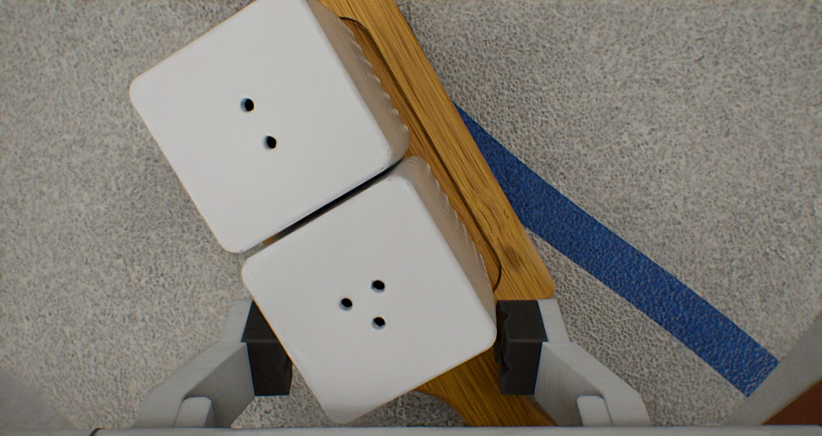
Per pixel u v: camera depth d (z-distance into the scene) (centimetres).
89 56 21.1
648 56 20.0
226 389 15.0
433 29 20.3
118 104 21.2
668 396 21.5
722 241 20.7
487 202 19.7
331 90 13.5
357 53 16.8
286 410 22.4
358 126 13.6
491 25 20.2
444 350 14.2
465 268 14.5
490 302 15.3
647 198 20.7
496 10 20.1
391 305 14.1
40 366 22.5
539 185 20.8
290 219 14.0
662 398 21.5
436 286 14.0
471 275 14.7
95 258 22.0
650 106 20.3
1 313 22.4
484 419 20.8
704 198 20.6
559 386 15.2
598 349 21.5
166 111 13.8
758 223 20.6
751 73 19.9
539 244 21.1
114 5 20.8
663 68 20.1
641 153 20.5
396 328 14.2
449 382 20.7
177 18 20.7
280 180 13.9
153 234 21.8
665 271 21.0
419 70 19.3
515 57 20.3
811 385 21.5
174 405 13.4
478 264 17.1
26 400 23.2
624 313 21.3
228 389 15.0
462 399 20.7
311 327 14.3
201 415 13.3
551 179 20.8
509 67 20.3
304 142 13.7
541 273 20.0
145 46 20.9
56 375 22.6
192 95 13.7
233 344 15.1
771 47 19.8
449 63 20.4
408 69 19.3
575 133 20.5
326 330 14.3
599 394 14.0
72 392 22.6
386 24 19.1
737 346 21.0
